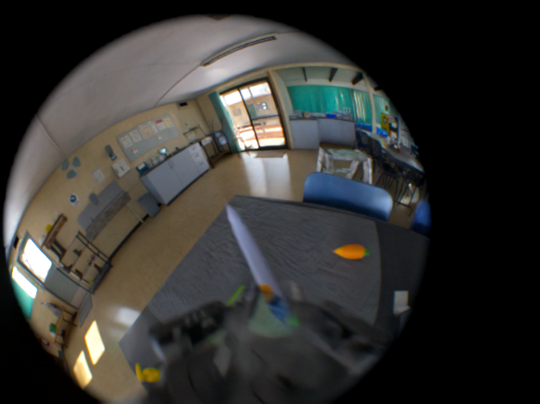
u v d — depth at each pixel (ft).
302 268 0.941
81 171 4.547
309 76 4.046
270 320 0.742
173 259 5.066
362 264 0.632
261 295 0.915
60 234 3.986
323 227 1.093
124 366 1.849
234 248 1.392
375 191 0.744
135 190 7.976
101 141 4.941
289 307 0.257
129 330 0.994
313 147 7.582
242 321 0.187
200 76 4.379
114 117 4.282
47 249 3.040
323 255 0.914
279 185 5.888
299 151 8.144
